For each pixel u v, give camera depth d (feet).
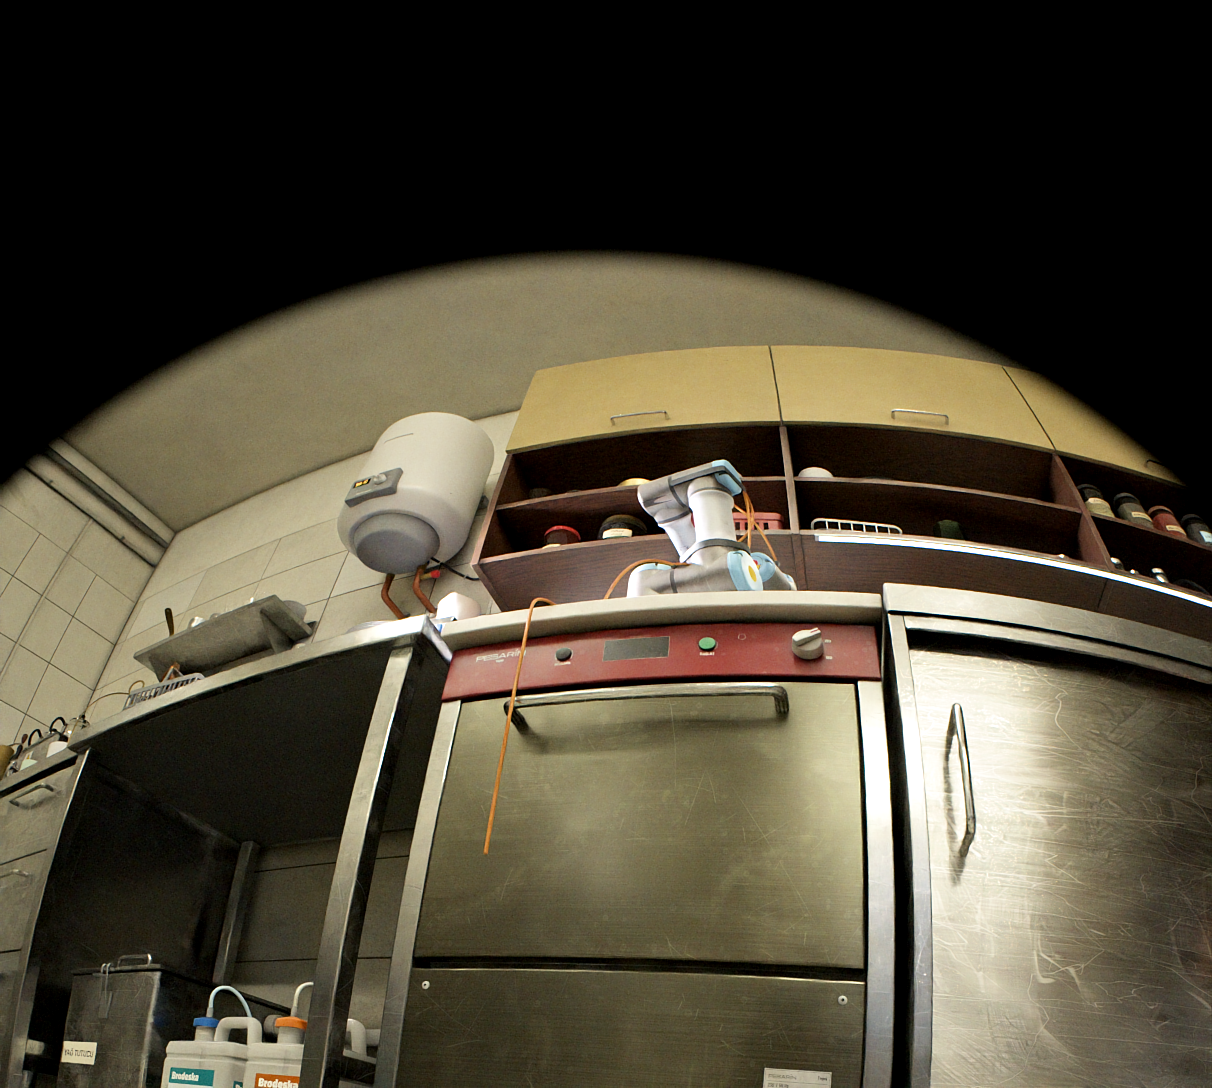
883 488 3.921
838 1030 2.563
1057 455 3.464
